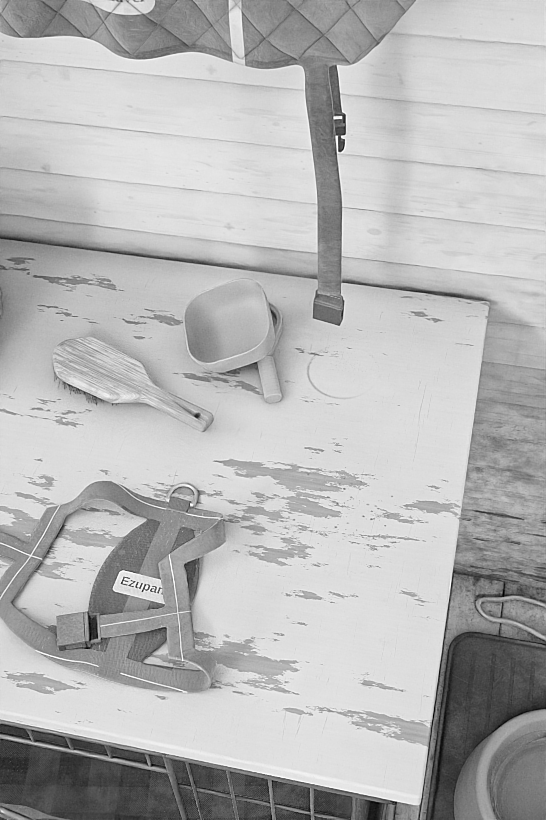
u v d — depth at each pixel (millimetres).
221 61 1118
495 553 1712
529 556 1698
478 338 1247
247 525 1101
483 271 1258
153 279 1327
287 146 1180
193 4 932
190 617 1026
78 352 1214
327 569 1066
